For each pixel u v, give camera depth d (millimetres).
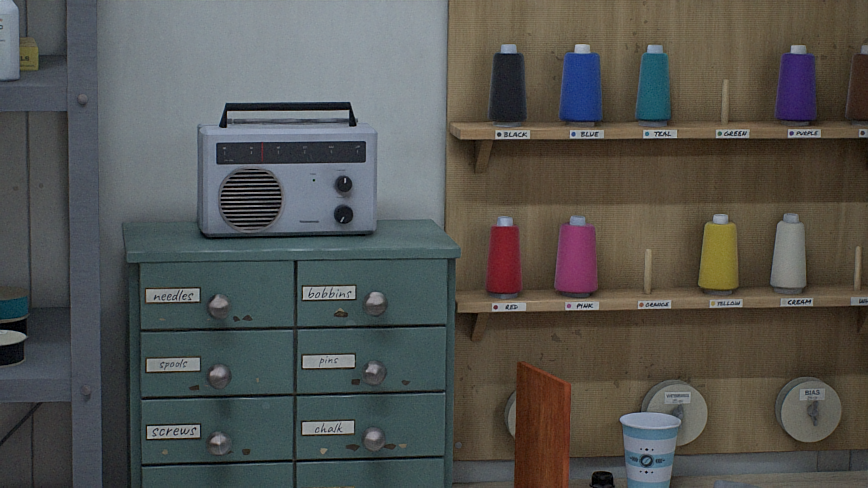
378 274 2917
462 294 3174
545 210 3203
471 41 3142
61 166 3091
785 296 3198
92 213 2638
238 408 2917
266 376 2916
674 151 3220
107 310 3137
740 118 3227
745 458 3336
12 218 3092
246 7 3095
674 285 3255
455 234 3187
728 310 3276
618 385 3268
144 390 2892
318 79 3129
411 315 2934
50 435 3155
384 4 3126
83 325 2659
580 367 3253
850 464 3368
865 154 3269
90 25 2599
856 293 3230
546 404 3052
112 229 3118
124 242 2939
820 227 3277
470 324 3214
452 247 2926
